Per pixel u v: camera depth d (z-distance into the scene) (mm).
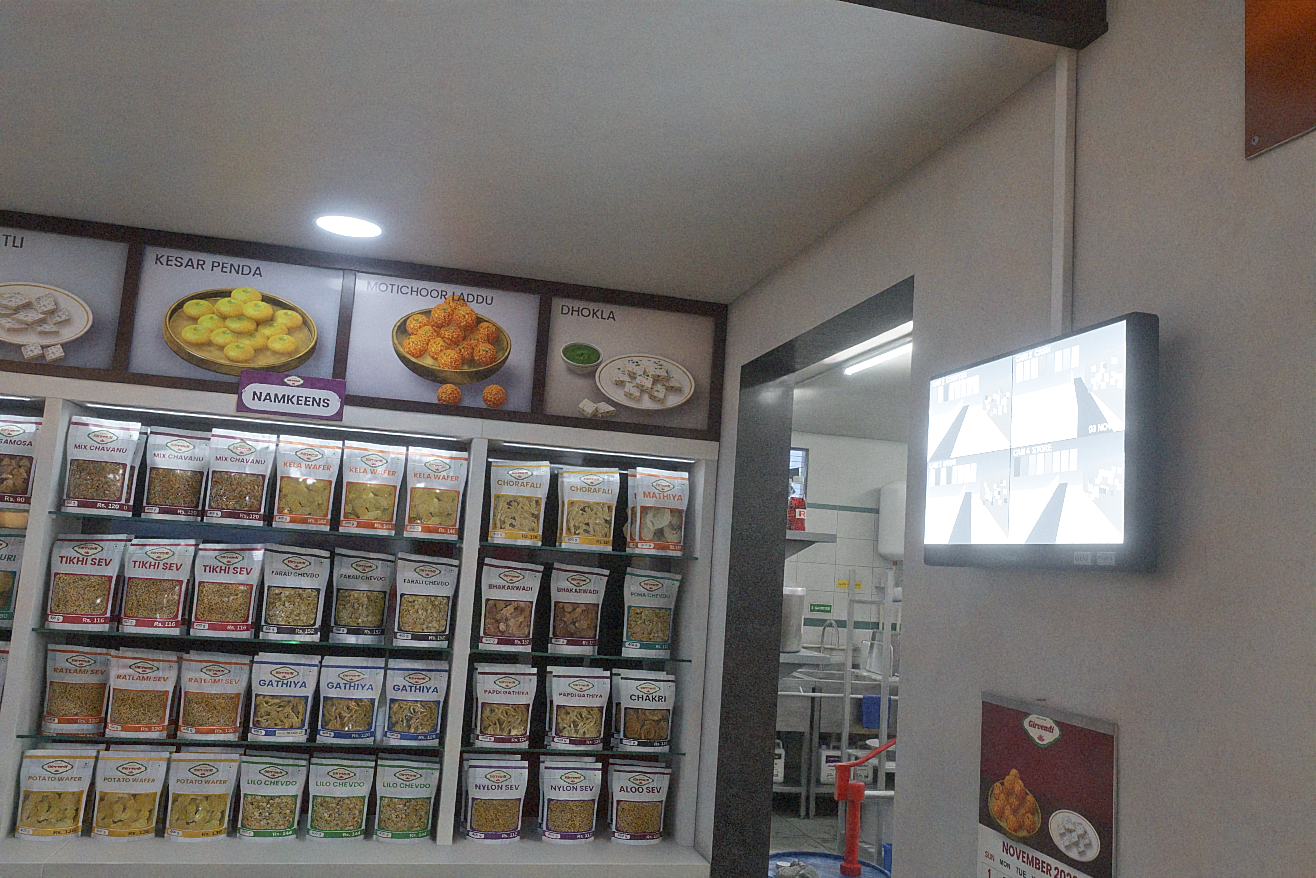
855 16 1354
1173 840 1082
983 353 1542
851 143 1751
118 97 1771
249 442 2595
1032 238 1445
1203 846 1043
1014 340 1464
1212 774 1040
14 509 2409
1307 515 960
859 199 2008
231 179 2142
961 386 1443
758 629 2639
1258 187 1056
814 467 7704
